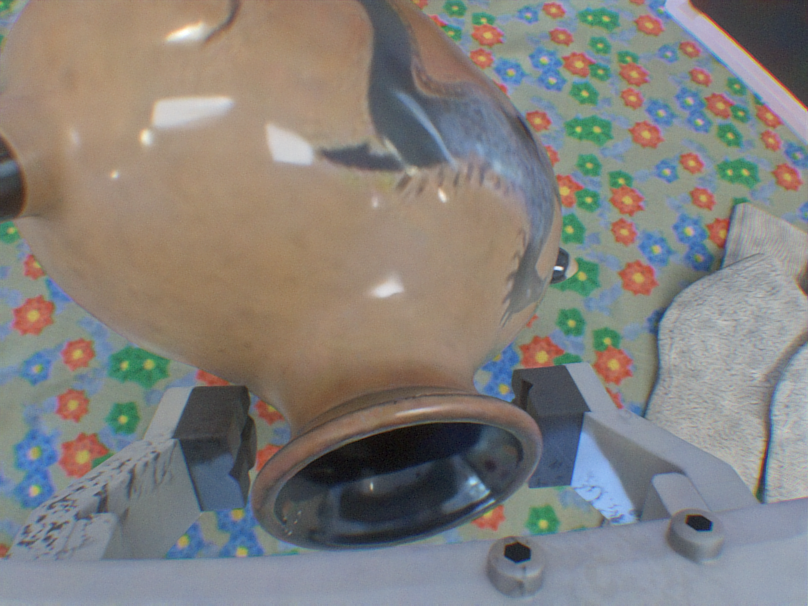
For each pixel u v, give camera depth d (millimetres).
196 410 96
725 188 301
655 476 77
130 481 81
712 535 55
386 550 60
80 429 228
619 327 265
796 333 238
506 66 318
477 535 227
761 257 242
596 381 101
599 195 291
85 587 54
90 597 53
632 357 260
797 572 53
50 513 73
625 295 272
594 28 336
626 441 86
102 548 68
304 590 55
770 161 312
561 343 260
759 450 241
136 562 59
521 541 57
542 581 54
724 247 287
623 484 89
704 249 285
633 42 335
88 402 232
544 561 54
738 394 248
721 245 287
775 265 240
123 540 73
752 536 58
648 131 310
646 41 337
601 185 294
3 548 207
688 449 82
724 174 304
